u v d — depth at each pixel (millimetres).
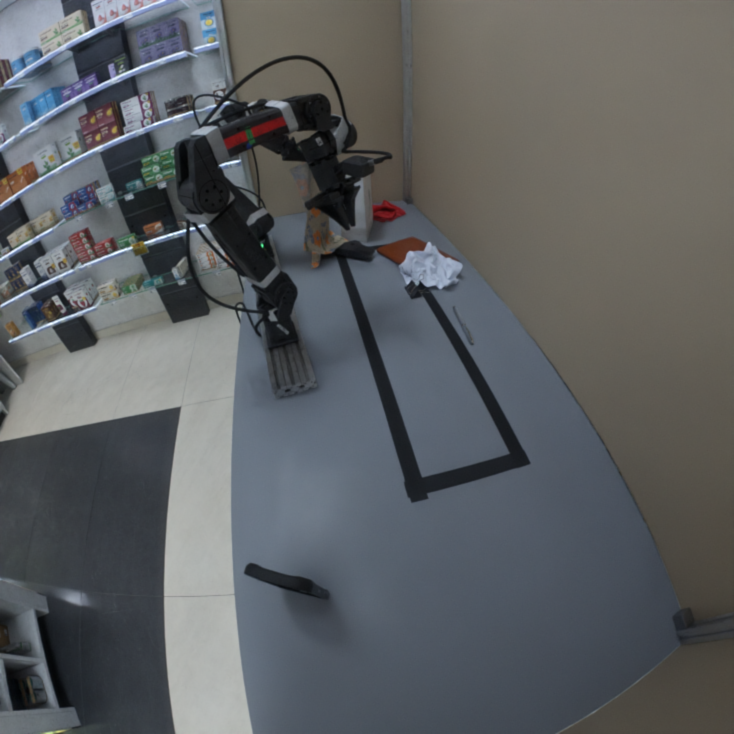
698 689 130
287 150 686
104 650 814
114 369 1902
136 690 728
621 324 443
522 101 492
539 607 363
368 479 527
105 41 745
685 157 225
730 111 129
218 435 1530
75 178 1281
